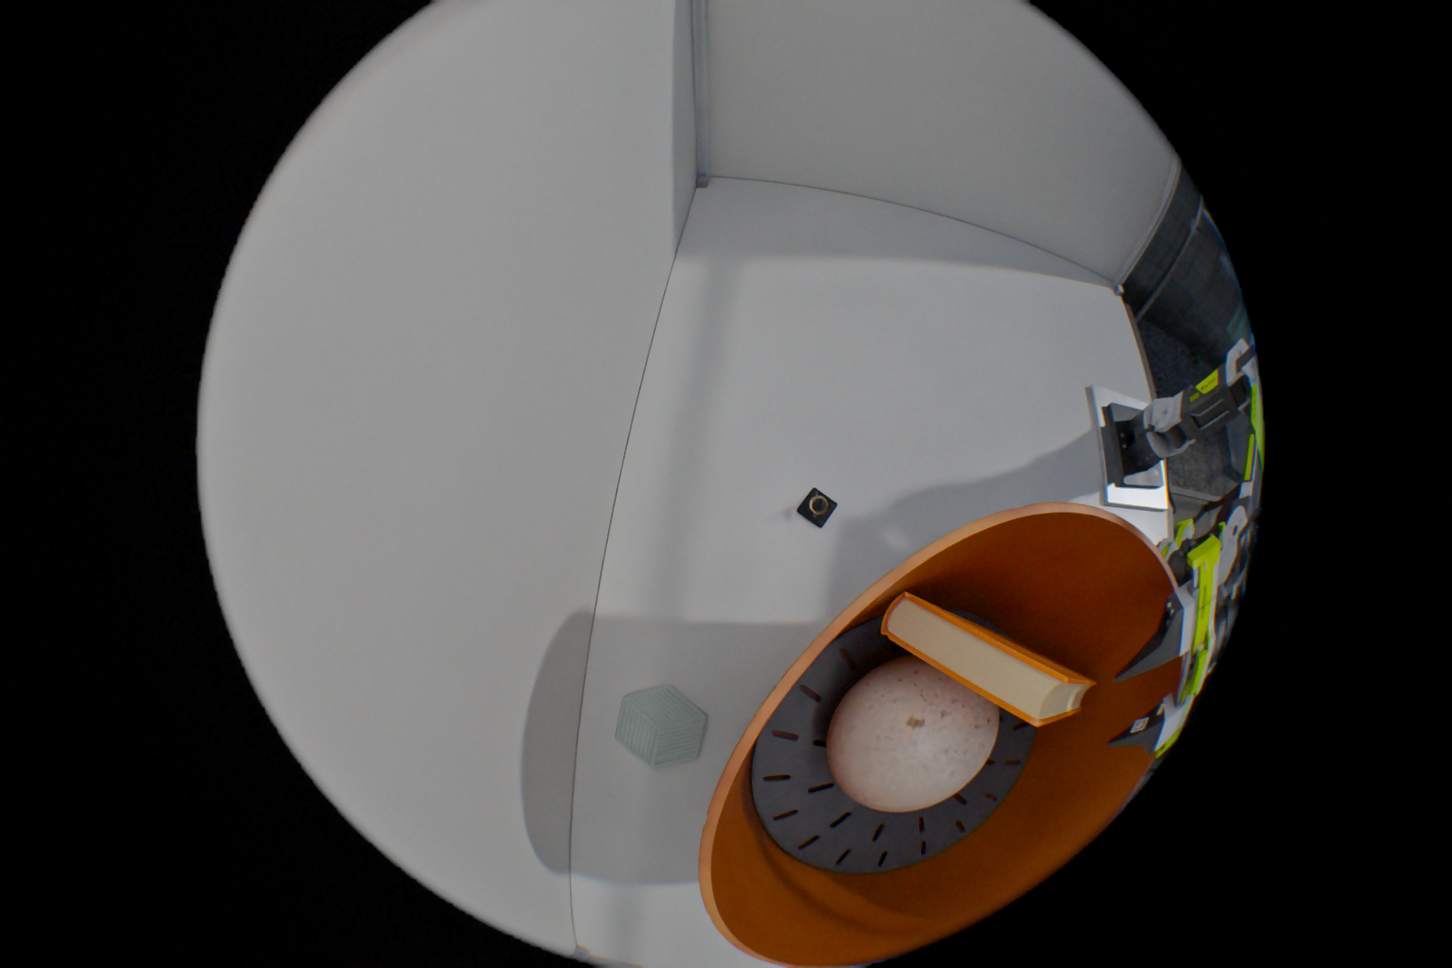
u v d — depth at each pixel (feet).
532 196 0.869
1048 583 1.120
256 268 0.222
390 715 0.525
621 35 0.971
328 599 0.427
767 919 0.655
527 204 0.859
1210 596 0.485
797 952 0.499
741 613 1.804
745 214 2.545
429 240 0.580
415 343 0.613
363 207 0.400
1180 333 5.600
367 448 0.528
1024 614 1.312
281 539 0.338
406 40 0.255
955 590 1.320
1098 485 1.983
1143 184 1.586
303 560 0.381
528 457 1.109
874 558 1.880
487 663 0.920
